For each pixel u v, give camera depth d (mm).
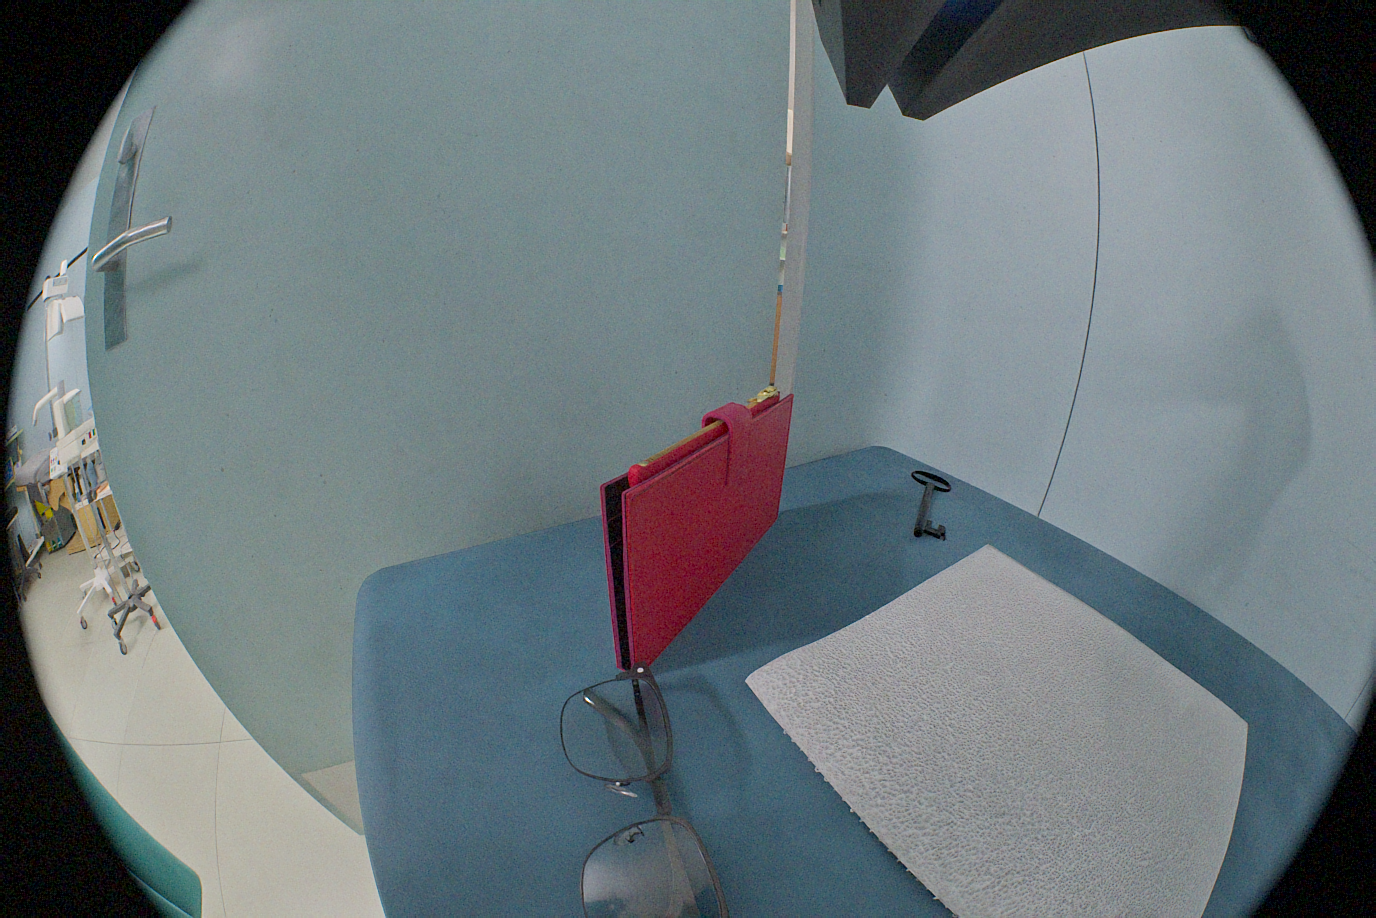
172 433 198
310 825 422
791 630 245
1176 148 148
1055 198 299
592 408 548
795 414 730
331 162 233
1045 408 384
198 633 244
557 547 307
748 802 147
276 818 385
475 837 115
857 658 210
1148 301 250
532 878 105
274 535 317
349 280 303
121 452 140
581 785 148
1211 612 218
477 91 293
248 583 299
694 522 220
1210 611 219
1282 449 137
